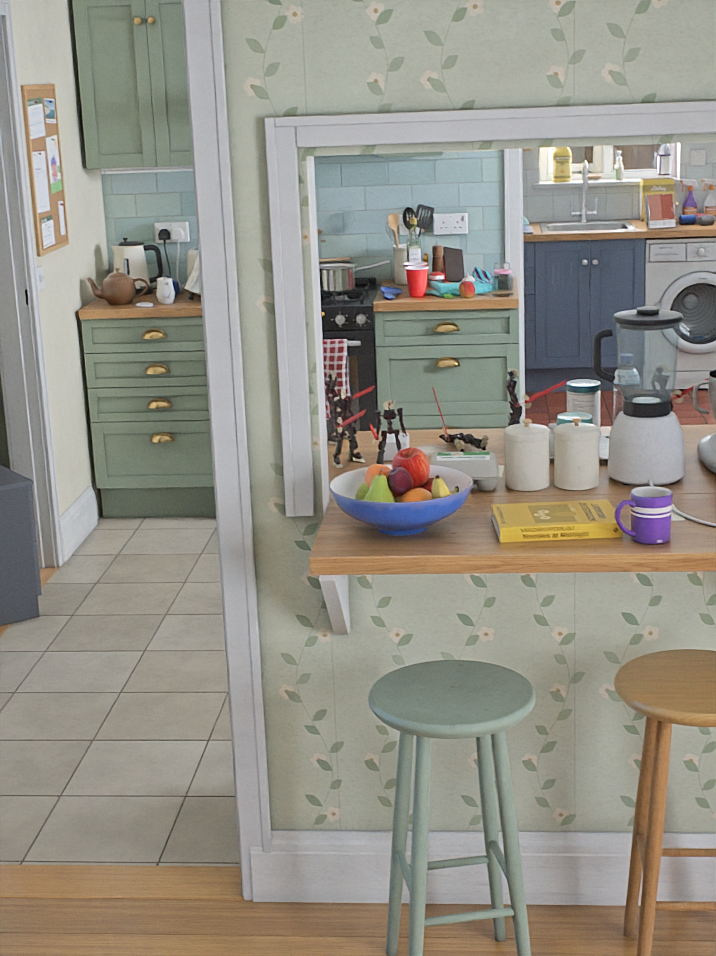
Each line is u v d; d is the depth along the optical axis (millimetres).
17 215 5374
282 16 2867
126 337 6075
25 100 5403
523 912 2912
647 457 3209
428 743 2818
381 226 6453
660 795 2862
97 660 4806
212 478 6199
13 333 5481
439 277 6230
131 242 6339
